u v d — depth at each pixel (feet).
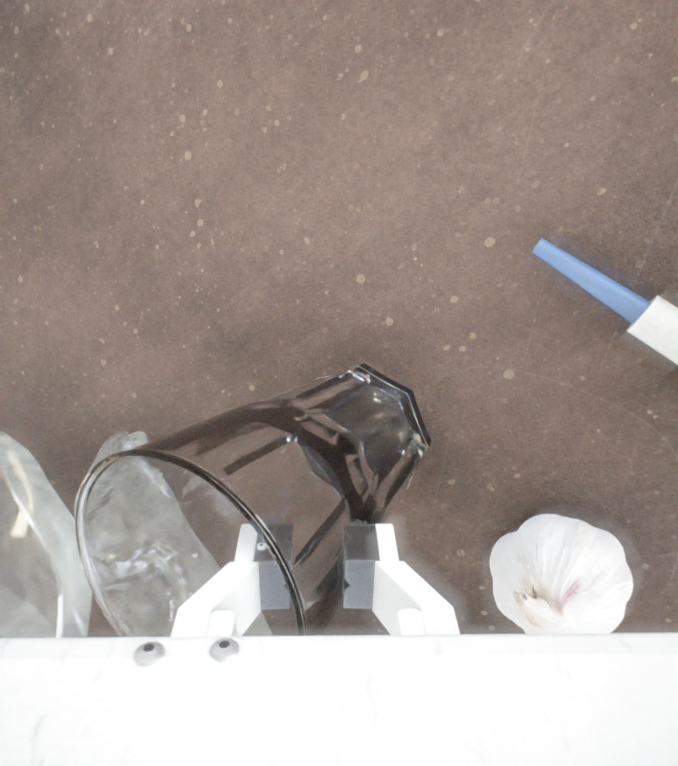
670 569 0.732
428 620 0.444
